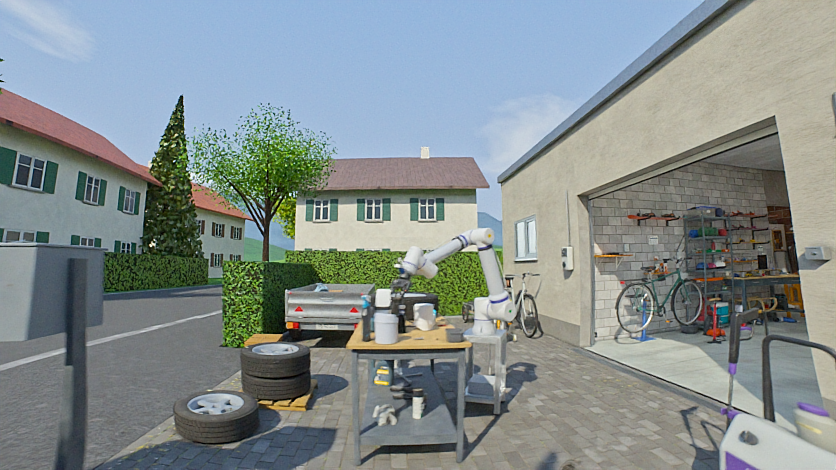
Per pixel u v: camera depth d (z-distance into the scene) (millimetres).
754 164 5146
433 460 1881
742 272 4521
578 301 4644
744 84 1950
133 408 2118
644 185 5135
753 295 5088
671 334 4662
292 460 1809
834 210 1525
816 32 1608
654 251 5028
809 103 1617
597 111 4086
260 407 2543
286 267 5870
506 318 2542
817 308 1583
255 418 2131
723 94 2128
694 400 2244
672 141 2784
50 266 899
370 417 2103
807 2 1649
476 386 2654
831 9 1574
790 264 6289
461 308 7872
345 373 3665
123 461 1481
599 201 5048
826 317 1553
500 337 2562
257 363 2581
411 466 1813
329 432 2230
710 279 4619
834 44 1551
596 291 4899
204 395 2246
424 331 2283
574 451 1834
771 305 4746
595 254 4957
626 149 3541
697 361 3174
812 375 2525
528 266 6562
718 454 1525
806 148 1627
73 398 923
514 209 7370
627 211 5065
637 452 1682
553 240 5504
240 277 4672
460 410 1879
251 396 2347
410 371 3151
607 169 3950
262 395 2552
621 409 2343
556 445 1945
